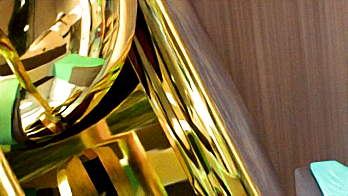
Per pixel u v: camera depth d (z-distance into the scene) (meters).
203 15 0.241
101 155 0.107
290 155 0.248
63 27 0.091
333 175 0.098
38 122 0.094
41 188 0.108
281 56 0.238
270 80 0.242
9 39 0.090
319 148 0.244
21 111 0.092
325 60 0.235
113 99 0.106
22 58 0.090
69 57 0.091
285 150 0.248
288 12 0.233
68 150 0.107
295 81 0.240
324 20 0.231
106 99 0.106
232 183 0.105
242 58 0.242
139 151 0.106
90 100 0.096
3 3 0.091
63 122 0.096
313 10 0.231
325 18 0.230
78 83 0.093
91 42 0.092
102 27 0.093
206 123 0.104
